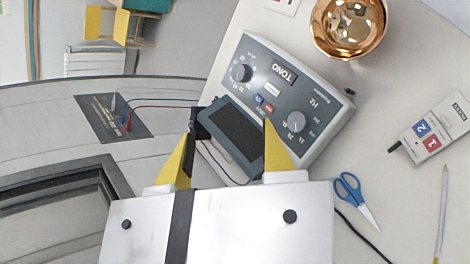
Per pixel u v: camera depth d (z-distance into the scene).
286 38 0.404
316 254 0.089
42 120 0.687
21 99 0.716
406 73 0.265
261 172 0.496
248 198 0.108
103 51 1.815
